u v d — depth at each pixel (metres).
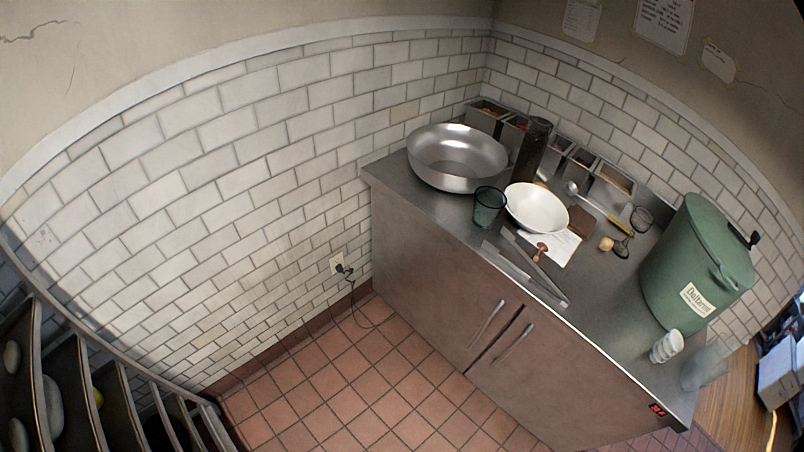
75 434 0.246
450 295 0.935
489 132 1.108
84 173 0.374
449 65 1.000
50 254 0.353
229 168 0.660
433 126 0.950
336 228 1.106
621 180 0.846
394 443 1.072
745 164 0.389
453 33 0.905
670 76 0.546
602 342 0.509
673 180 0.702
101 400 0.438
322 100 0.741
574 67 0.845
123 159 0.439
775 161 0.247
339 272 1.235
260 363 1.262
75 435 0.244
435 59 0.932
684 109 0.552
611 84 0.760
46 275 0.352
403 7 0.707
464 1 0.833
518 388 0.865
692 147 0.584
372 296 1.631
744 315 0.469
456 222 0.773
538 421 0.852
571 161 0.874
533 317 0.670
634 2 0.504
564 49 0.830
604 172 0.894
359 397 1.229
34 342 0.218
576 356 0.593
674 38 0.455
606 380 0.529
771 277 0.324
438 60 0.944
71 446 0.217
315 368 1.322
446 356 1.192
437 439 1.081
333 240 1.135
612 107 0.802
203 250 0.727
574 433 0.703
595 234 0.750
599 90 0.812
